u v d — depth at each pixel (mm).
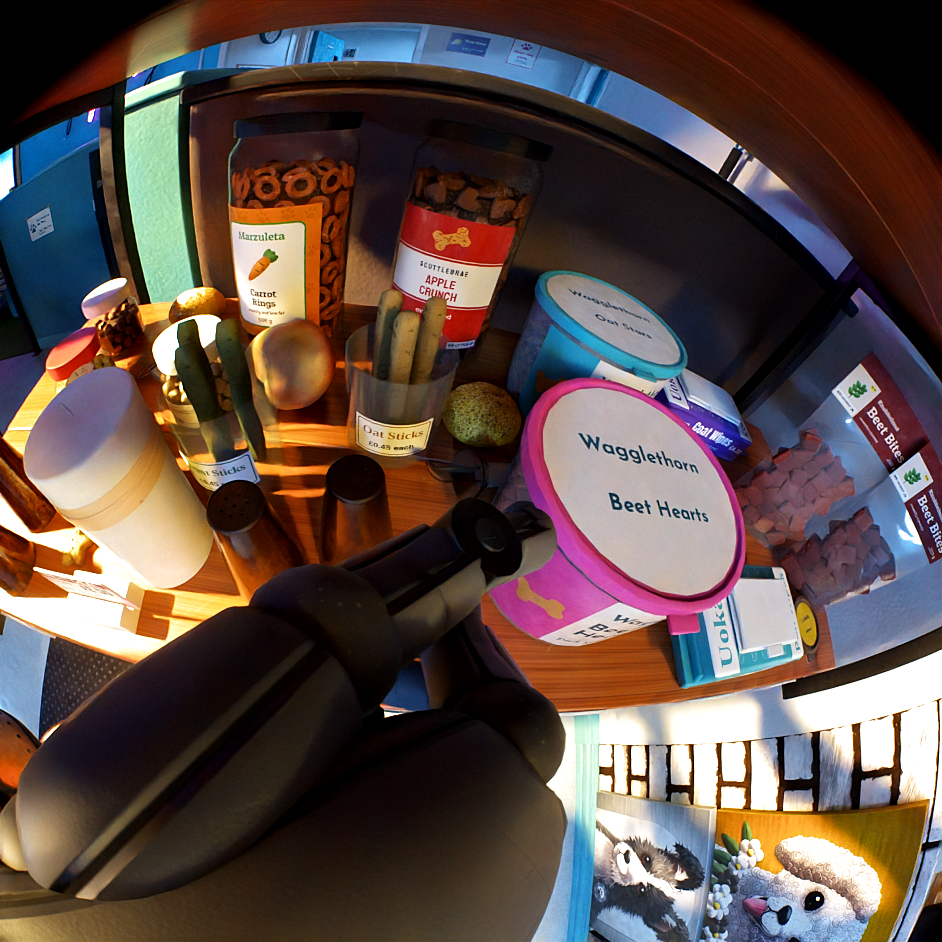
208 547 236
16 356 1111
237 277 247
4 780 112
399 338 206
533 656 267
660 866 578
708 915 385
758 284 367
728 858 426
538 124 237
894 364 271
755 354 485
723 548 192
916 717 207
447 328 318
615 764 902
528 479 182
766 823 388
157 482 159
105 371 125
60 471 99
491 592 271
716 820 521
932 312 94
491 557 56
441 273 266
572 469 185
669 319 467
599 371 280
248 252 218
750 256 331
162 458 160
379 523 208
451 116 233
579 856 892
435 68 167
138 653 194
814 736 387
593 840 872
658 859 595
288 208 190
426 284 278
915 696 220
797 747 410
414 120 236
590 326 266
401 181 312
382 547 52
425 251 251
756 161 393
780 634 258
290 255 229
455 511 56
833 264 331
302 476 285
